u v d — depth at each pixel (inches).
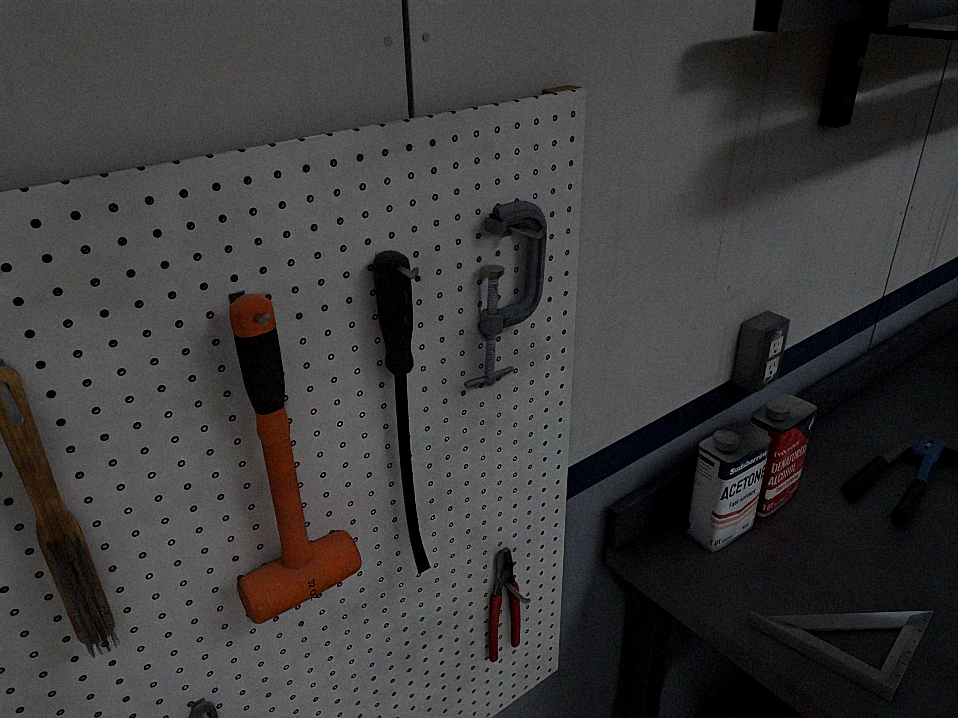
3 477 22.39
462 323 31.59
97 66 20.75
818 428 58.05
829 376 58.60
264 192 24.03
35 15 19.46
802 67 41.55
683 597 43.74
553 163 31.32
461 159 28.33
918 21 33.33
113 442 24.10
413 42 26.39
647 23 33.01
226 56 22.73
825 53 42.42
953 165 59.39
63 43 20.07
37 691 25.82
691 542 47.62
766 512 49.40
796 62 41.02
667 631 50.69
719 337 47.14
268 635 31.53
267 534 29.44
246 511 28.39
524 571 41.71
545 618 45.06
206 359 25.00
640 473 47.51
